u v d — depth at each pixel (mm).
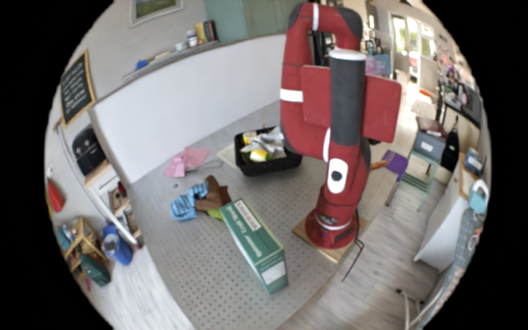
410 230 1346
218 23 1500
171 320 1008
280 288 582
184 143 1323
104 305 898
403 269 1105
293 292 575
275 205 882
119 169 1028
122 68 1228
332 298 1098
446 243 805
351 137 447
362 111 417
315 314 1028
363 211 783
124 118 944
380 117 415
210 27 1483
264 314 522
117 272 1294
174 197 991
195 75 1167
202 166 1165
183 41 1530
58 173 959
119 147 984
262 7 1325
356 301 1034
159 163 1238
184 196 957
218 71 1268
